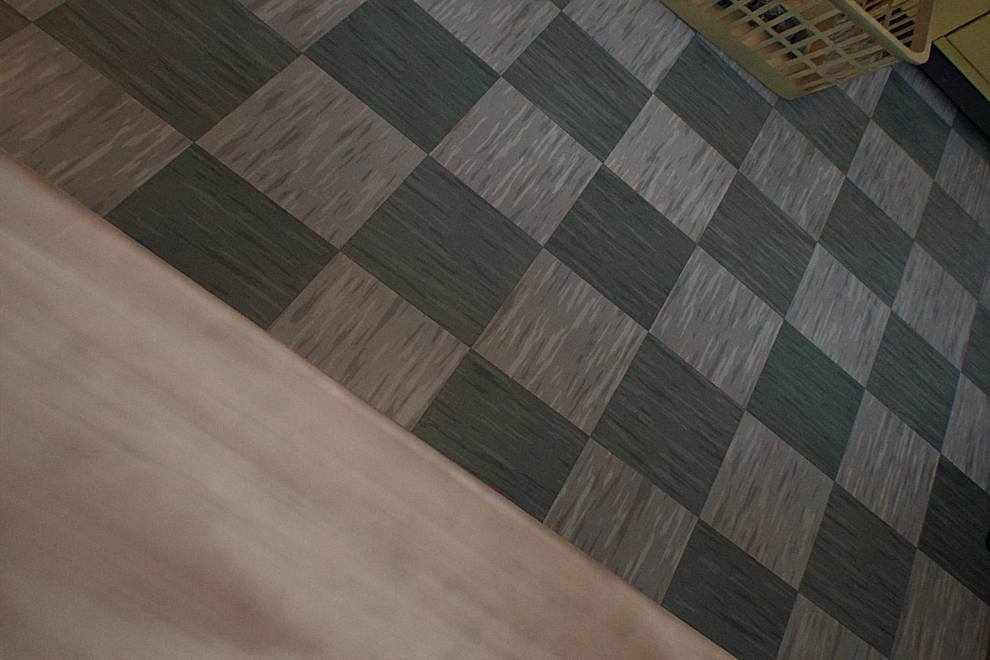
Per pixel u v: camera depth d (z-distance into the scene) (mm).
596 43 1447
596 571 92
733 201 1500
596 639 89
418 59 1235
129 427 72
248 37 1102
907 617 1390
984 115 1973
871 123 1821
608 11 1490
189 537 72
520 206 1246
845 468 1428
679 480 1235
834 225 1633
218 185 1016
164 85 1021
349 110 1146
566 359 1200
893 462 1498
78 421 71
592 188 1333
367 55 1190
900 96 1922
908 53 1441
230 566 73
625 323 1278
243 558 74
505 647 84
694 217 1434
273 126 1079
